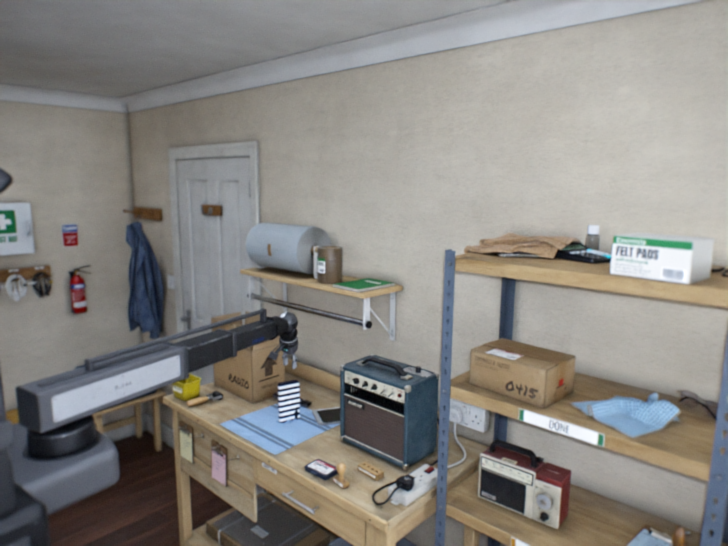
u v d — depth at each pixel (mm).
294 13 1745
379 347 2268
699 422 1320
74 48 2214
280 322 1846
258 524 2477
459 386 1548
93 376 1248
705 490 1480
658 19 1424
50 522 2885
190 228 3236
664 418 1306
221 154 2887
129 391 1331
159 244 3520
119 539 2754
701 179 1401
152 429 3904
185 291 3357
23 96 3143
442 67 1897
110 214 3608
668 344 1502
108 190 3580
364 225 2245
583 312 1656
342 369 1897
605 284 1217
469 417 1945
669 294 1129
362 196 2233
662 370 1520
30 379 3362
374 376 1795
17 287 3248
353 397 1884
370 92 2137
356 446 1894
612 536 1466
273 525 2471
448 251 1497
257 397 2300
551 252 1473
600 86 1545
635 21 1462
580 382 1585
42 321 3374
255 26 1893
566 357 1475
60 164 3344
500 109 1765
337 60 2219
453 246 1954
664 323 1502
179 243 3327
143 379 1363
